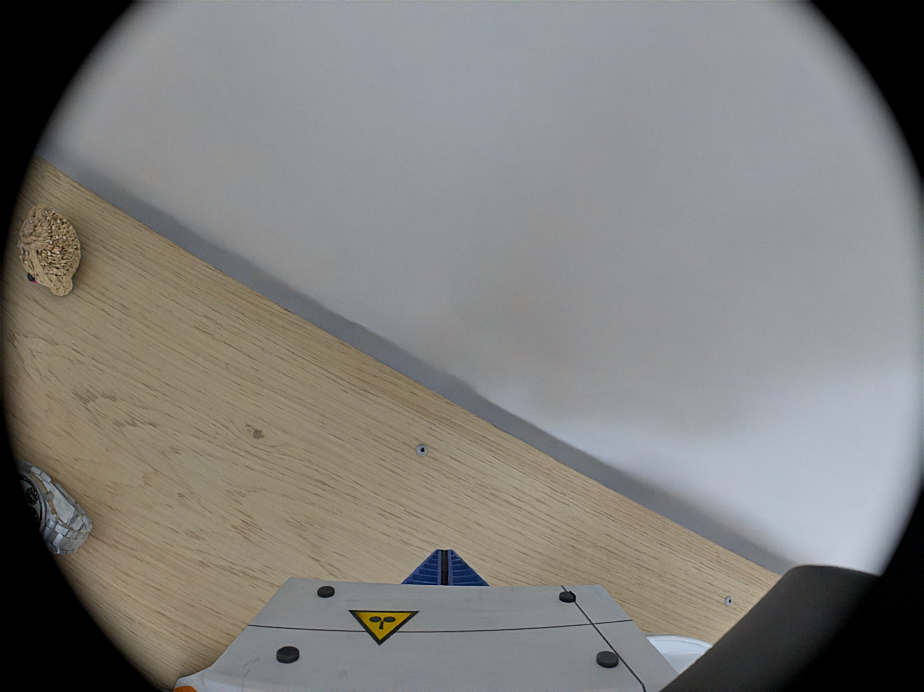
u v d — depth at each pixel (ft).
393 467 0.989
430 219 0.580
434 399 1.072
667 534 1.148
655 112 0.324
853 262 0.343
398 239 0.660
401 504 0.968
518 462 1.086
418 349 1.060
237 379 0.945
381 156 0.513
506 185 0.466
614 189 0.407
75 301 0.875
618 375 0.721
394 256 0.711
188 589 0.779
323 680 0.292
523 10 0.299
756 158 0.315
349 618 0.394
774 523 1.019
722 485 0.946
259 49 0.437
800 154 0.294
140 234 0.972
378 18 0.353
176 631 0.743
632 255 0.471
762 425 0.648
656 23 0.267
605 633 0.382
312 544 0.885
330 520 0.912
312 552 0.879
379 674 0.308
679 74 0.290
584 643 0.365
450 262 0.650
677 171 0.360
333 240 0.759
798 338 0.455
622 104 0.331
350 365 1.035
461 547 0.977
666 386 0.681
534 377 0.888
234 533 0.844
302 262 0.910
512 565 0.998
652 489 1.212
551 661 0.336
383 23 0.355
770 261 0.390
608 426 0.940
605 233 0.462
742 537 1.257
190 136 0.660
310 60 0.425
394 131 0.468
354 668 0.313
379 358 1.288
